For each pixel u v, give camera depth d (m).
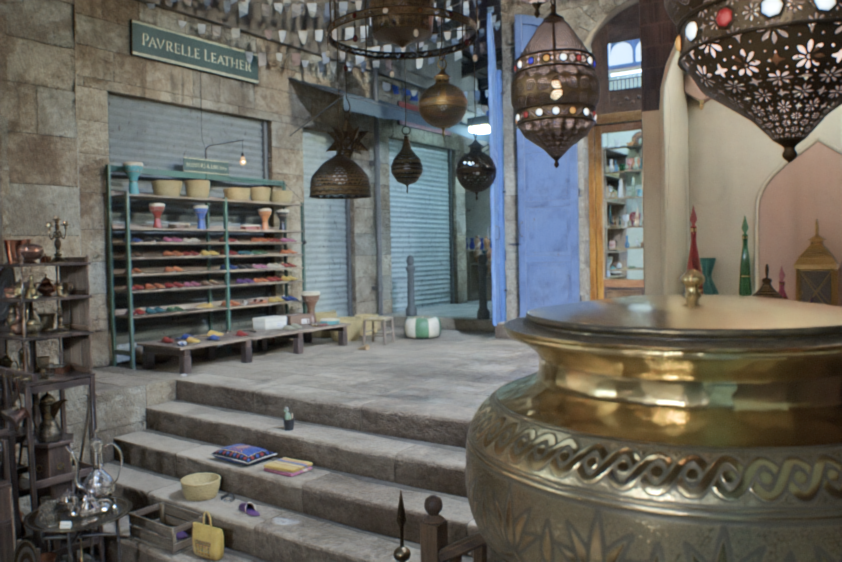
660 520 0.561
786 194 2.037
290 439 4.848
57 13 5.170
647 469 0.579
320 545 3.899
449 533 3.756
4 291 4.284
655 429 0.612
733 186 2.126
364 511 4.086
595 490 0.594
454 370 6.236
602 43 7.980
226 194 7.735
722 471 0.559
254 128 8.551
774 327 0.603
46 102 5.115
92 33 6.655
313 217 9.430
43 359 4.221
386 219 10.532
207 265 7.730
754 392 0.615
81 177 6.589
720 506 0.547
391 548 3.833
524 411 0.716
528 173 8.284
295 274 8.968
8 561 3.742
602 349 0.633
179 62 7.433
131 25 6.963
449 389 5.375
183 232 7.709
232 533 4.298
